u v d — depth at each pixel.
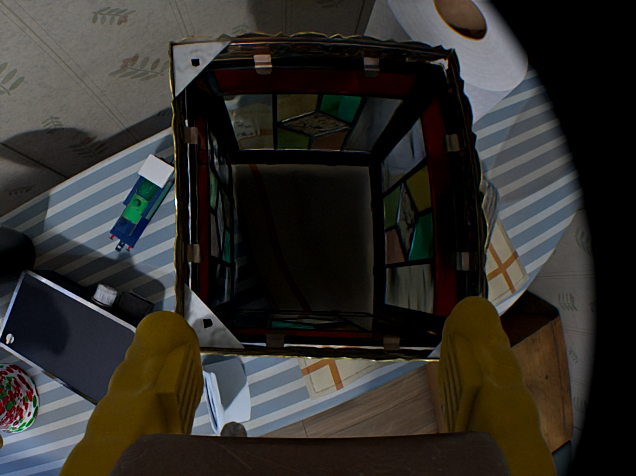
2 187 0.654
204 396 0.474
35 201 0.533
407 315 0.267
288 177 0.432
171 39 0.424
